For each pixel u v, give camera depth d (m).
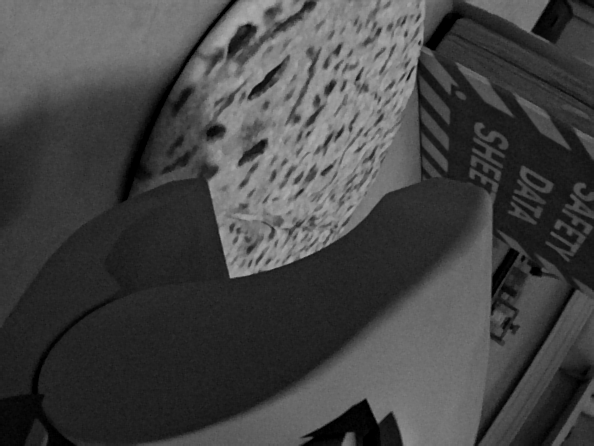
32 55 0.170
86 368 0.101
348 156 0.389
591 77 0.391
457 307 0.123
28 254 0.213
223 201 0.285
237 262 0.337
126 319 0.113
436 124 0.493
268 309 0.109
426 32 0.419
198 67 0.226
